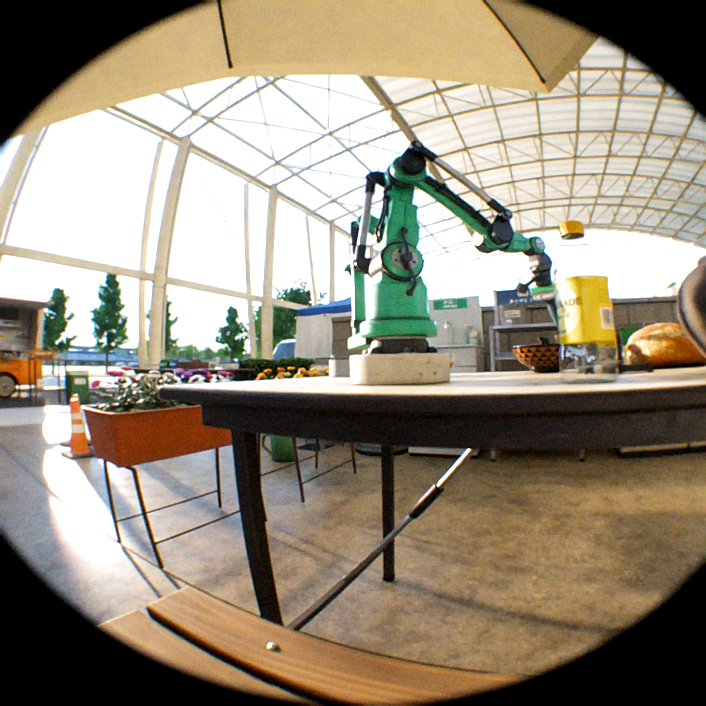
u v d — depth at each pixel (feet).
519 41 3.563
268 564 1.498
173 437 3.355
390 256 1.707
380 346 1.698
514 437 1.005
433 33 3.559
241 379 14.775
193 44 3.442
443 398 1.046
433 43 3.736
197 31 3.229
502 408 0.970
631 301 7.960
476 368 7.527
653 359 1.753
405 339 1.678
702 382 0.774
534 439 0.980
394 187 1.904
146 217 20.967
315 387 1.523
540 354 2.089
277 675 0.635
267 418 1.381
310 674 0.651
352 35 3.607
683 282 1.153
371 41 3.718
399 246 1.727
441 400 1.047
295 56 3.945
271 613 1.427
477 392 1.055
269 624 0.903
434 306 9.229
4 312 16.401
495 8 3.020
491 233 1.919
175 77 3.953
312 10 3.142
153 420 3.144
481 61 4.015
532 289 2.230
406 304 1.667
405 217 1.810
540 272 2.104
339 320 11.483
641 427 0.845
